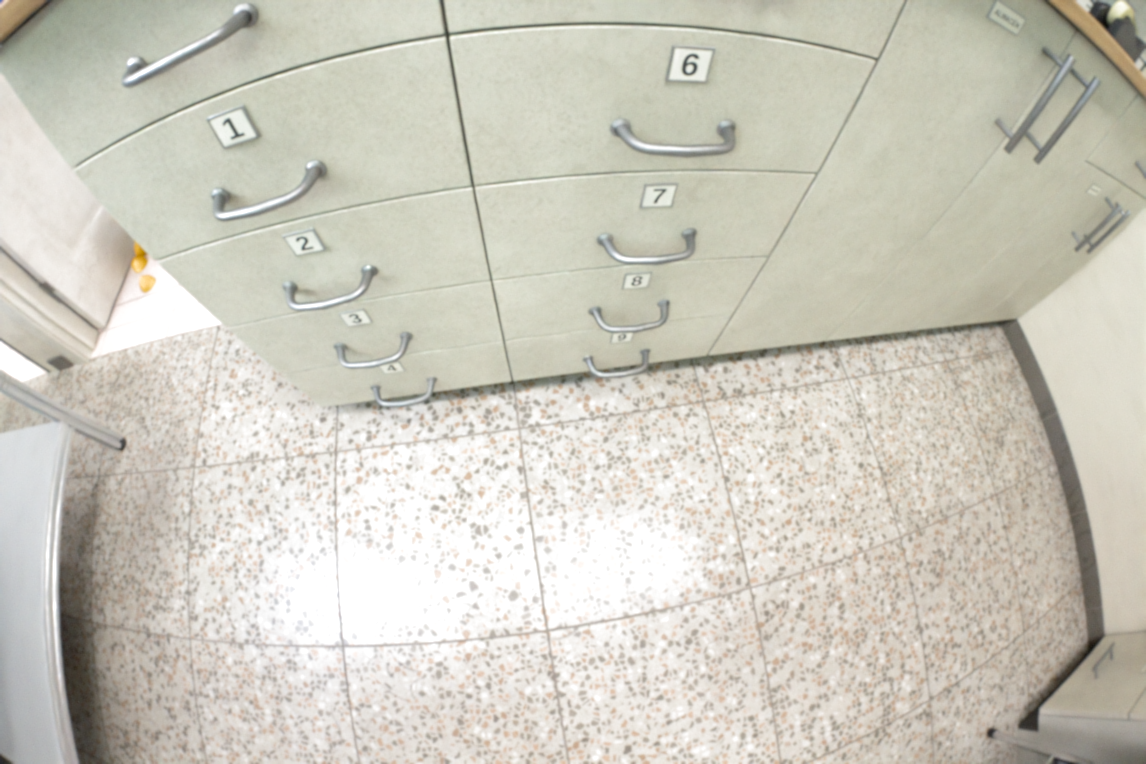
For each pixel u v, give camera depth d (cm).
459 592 75.9
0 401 86.7
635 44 29.2
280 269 45.4
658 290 63.3
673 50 29.7
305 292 50.2
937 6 22.6
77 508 75.8
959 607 71.9
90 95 18.8
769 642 72.0
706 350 85.1
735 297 68.0
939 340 101.0
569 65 30.5
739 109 35.7
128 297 103.8
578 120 35.7
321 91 28.1
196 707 61.1
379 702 66.5
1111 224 50.8
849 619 73.0
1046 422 88.8
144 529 76.1
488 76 30.4
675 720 66.4
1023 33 21.5
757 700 67.4
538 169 40.4
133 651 63.7
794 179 44.8
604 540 80.4
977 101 31.8
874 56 29.2
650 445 88.2
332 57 26.2
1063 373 81.9
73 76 16.4
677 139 38.8
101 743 50.6
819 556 78.6
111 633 64.4
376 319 58.6
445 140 35.4
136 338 97.4
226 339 97.1
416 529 80.4
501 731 65.5
